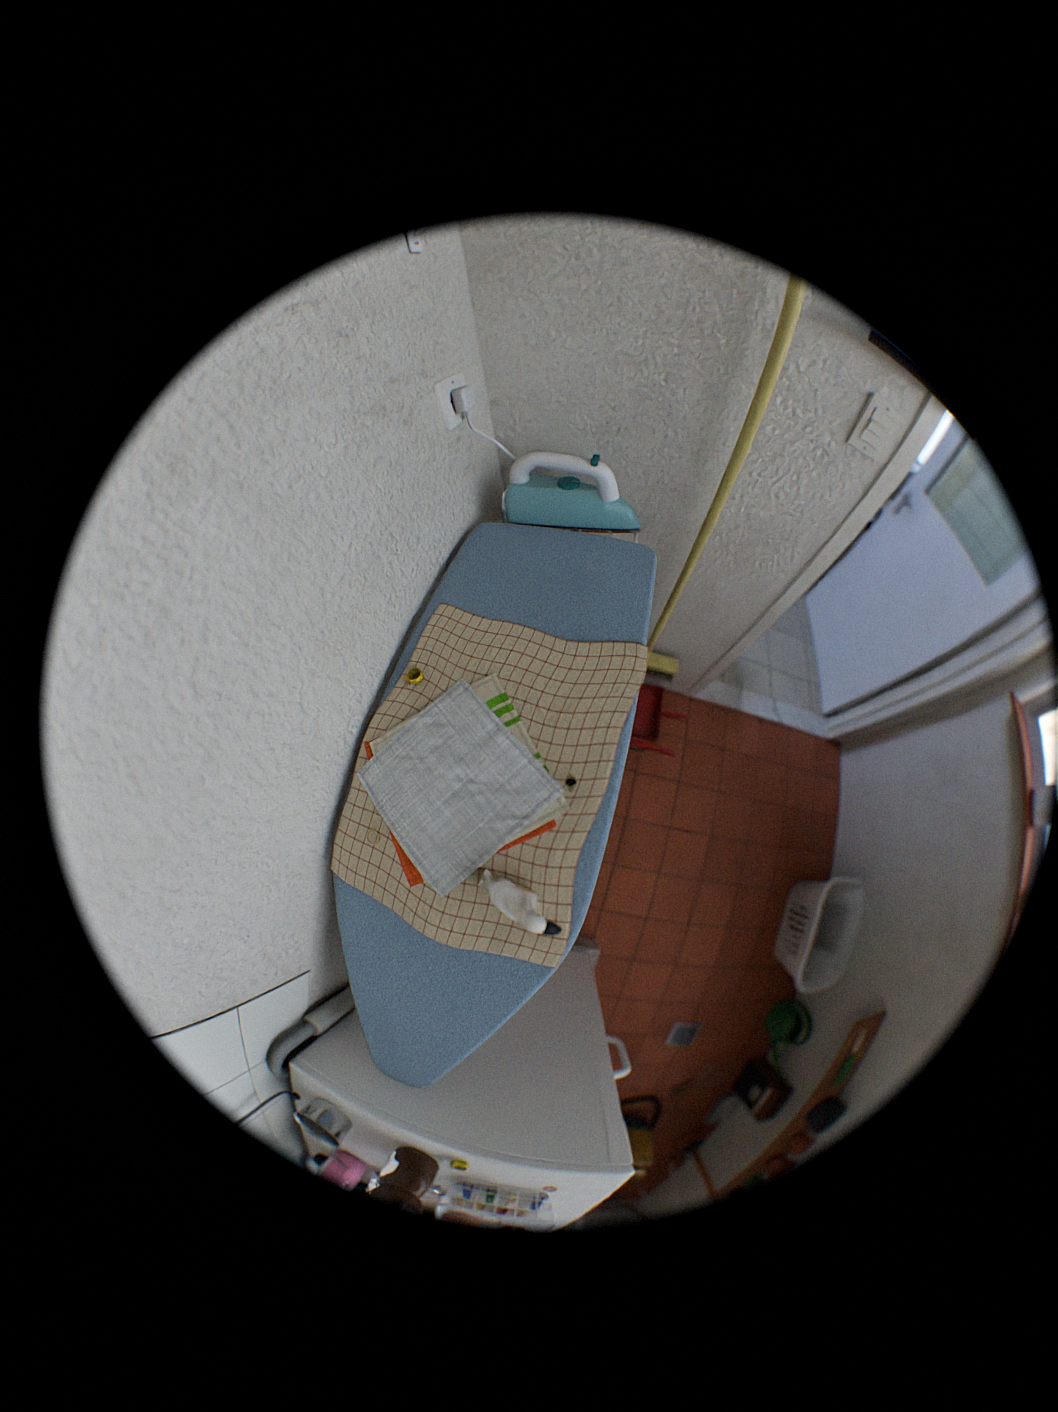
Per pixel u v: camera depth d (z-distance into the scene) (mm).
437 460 326
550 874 299
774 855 1043
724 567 595
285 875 249
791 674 1298
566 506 432
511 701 361
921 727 652
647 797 1159
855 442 189
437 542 416
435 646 390
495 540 452
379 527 287
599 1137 165
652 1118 609
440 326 162
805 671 1301
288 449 131
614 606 399
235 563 139
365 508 253
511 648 382
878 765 875
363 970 261
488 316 187
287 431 119
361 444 200
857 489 263
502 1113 202
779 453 295
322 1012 251
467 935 279
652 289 111
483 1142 138
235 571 142
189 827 131
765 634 1374
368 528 271
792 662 1319
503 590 415
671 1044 795
